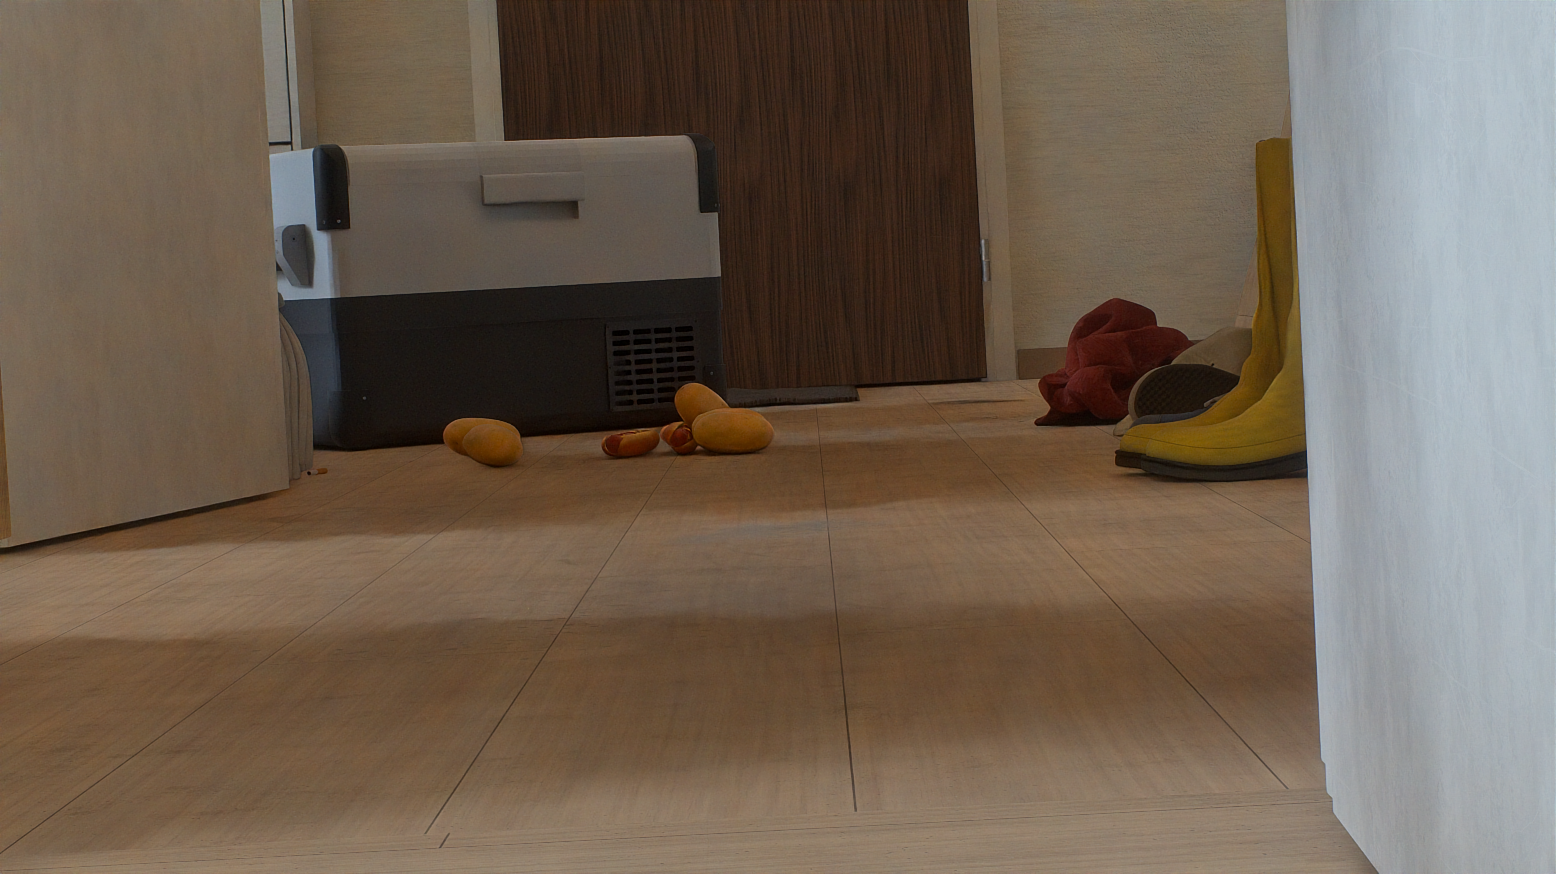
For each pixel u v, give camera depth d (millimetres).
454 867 1426
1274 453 3493
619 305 5412
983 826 1456
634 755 1730
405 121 6692
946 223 6660
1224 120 6675
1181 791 1521
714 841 1455
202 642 2421
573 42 6651
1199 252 6688
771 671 2060
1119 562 2655
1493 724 975
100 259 3638
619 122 6658
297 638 2412
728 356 6677
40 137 3504
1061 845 1399
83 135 3609
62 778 1760
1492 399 947
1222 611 2260
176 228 3847
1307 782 1527
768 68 6650
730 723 1833
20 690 2178
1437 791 1093
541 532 3306
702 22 6647
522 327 5331
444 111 6690
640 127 6658
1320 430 1368
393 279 5215
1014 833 1434
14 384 3419
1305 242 1465
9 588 2983
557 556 3007
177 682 2175
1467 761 1027
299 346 4336
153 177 3788
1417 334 1085
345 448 5223
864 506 3422
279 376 4143
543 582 2755
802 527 3182
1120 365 4792
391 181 5211
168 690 2133
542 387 5350
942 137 6653
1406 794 1167
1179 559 2653
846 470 4039
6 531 2422
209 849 1507
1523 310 891
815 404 6032
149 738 1902
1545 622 882
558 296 5357
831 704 1889
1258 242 3674
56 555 3351
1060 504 3304
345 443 5190
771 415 5676
